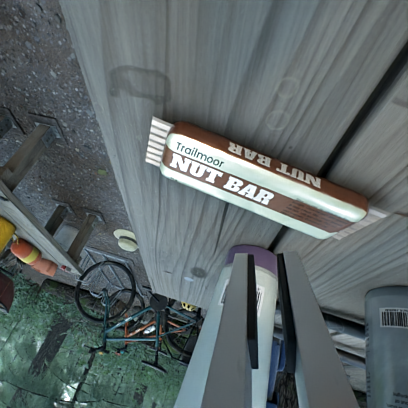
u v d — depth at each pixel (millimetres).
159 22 98
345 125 107
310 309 65
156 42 104
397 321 180
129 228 2170
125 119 143
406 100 93
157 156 148
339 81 95
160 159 149
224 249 234
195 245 246
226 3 87
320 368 53
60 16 894
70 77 1089
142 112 136
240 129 125
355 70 90
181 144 124
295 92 103
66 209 2211
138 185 193
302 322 62
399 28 78
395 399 161
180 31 98
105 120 149
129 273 2987
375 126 104
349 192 126
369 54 86
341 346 365
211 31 95
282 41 90
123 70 119
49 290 5714
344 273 202
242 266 84
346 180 130
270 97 108
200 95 117
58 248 1699
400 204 131
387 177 121
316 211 131
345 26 82
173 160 134
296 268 78
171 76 114
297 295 69
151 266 339
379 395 170
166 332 2668
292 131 117
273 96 107
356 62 89
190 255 269
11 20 966
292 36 88
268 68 99
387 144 108
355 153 116
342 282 215
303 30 86
